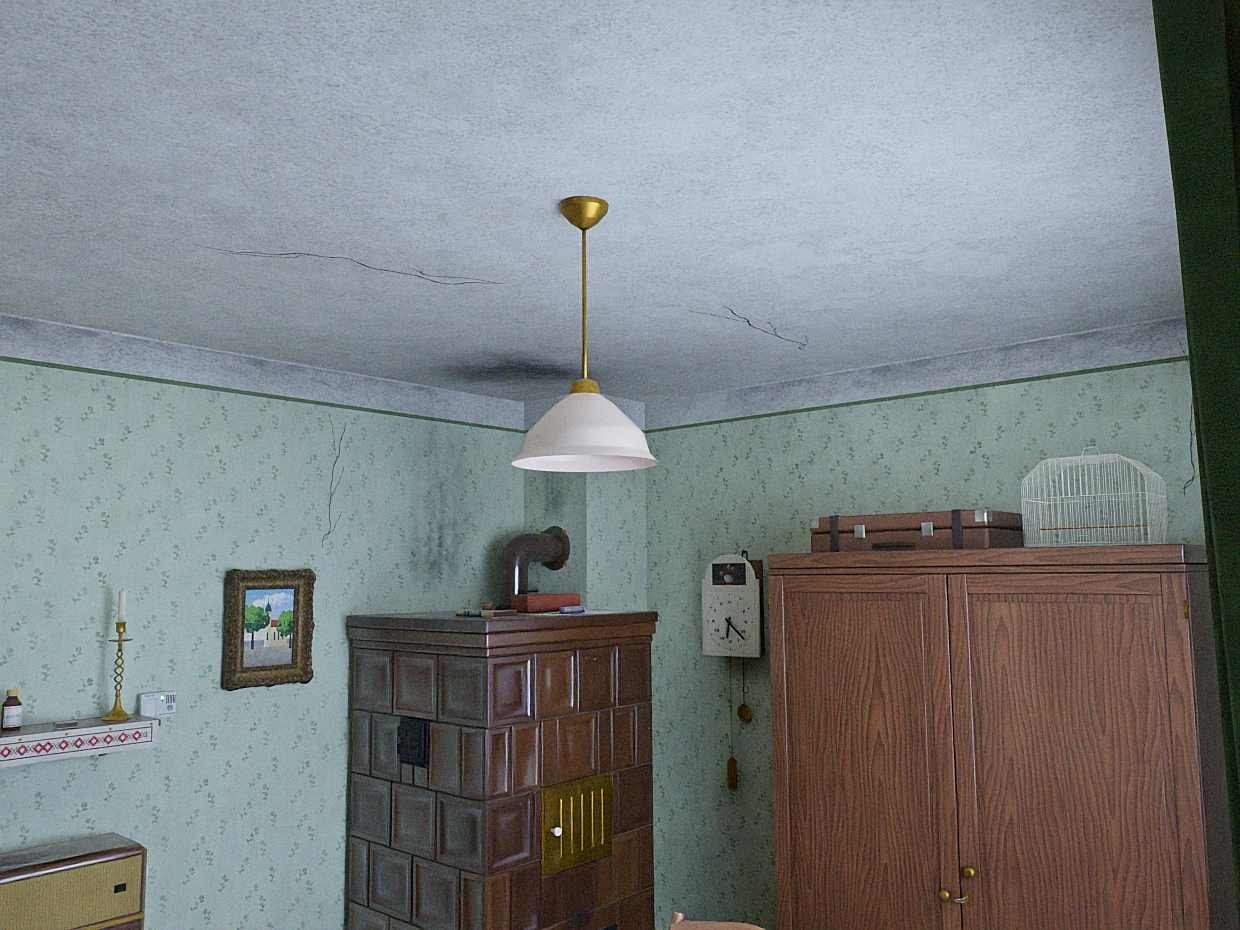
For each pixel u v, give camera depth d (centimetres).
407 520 374.2
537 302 269.7
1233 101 52.6
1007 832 256.5
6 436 273.4
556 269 240.7
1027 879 252.3
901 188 191.8
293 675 328.6
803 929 294.4
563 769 320.2
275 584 327.4
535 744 311.3
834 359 345.5
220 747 312.6
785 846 300.5
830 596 296.8
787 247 226.0
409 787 319.7
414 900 313.8
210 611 313.5
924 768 272.8
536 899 306.4
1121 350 299.9
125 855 260.9
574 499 400.6
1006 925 254.9
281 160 176.2
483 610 331.1
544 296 263.9
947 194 195.1
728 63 144.1
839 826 288.9
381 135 166.6
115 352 297.4
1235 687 61.6
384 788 329.5
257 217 204.0
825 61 143.8
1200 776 229.0
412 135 166.7
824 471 366.3
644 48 139.8
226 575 316.2
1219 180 63.0
